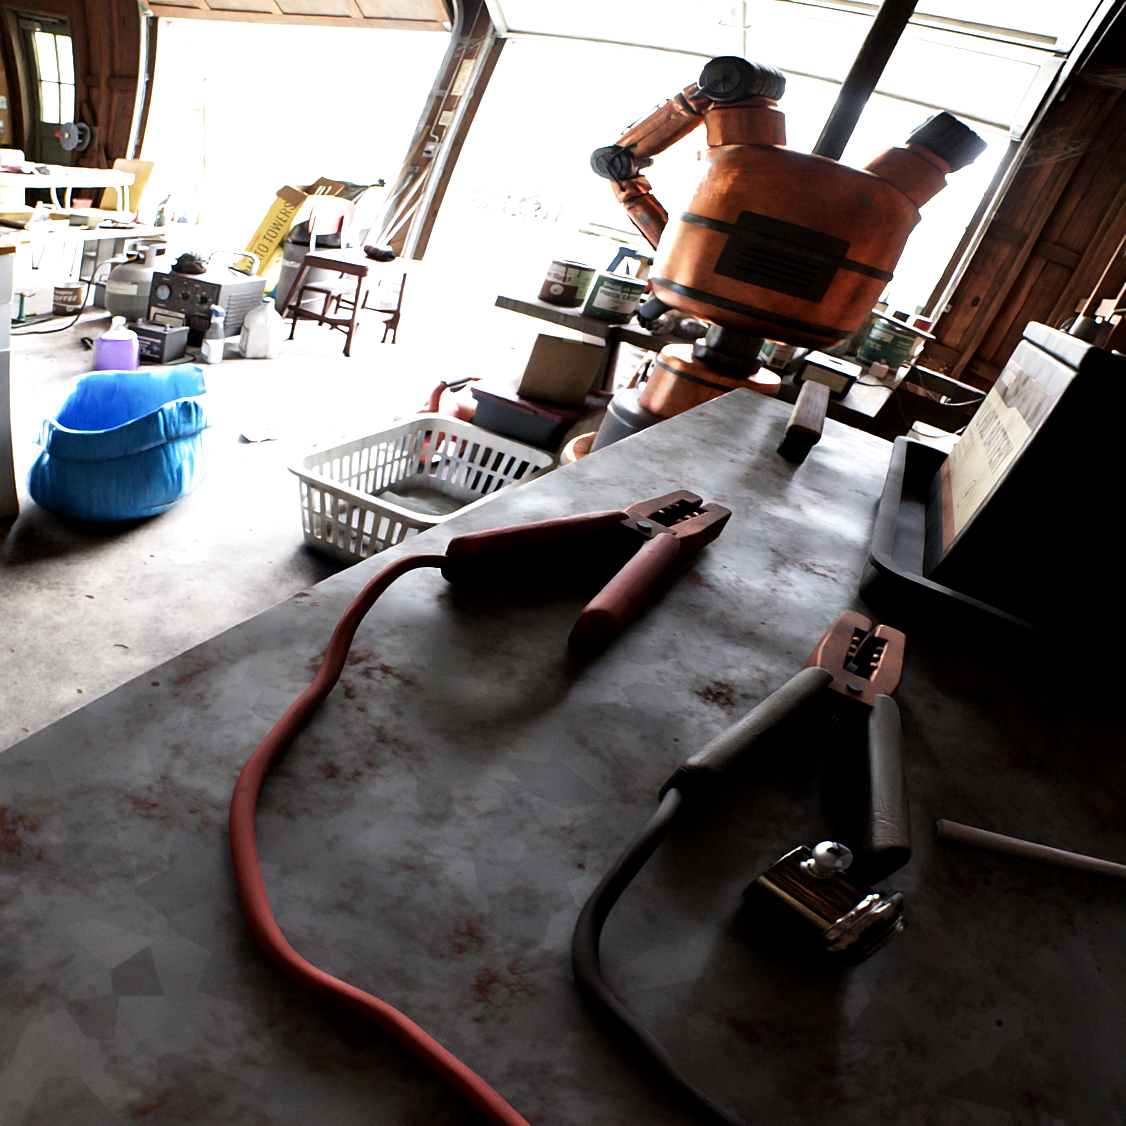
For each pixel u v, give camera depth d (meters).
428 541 0.304
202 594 1.501
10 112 4.958
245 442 2.146
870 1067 0.139
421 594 0.272
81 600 1.379
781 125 1.005
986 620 0.323
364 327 3.532
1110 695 0.314
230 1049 0.115
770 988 0.159
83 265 3.414
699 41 2.824
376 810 0.184
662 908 0.177
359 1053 0.123
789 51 2.676
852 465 0.545
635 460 0.438
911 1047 0.146
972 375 3.475
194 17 3.803
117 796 0.164
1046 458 0.309
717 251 1.035
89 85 4.574
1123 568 0.319
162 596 1.461
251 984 0.131
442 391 2.087
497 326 4.129
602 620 0.248
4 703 1.097
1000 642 0.325
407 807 0.188
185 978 0.127
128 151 4.601
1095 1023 0.157
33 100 4.946
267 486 1.950
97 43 4.369
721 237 1.020
